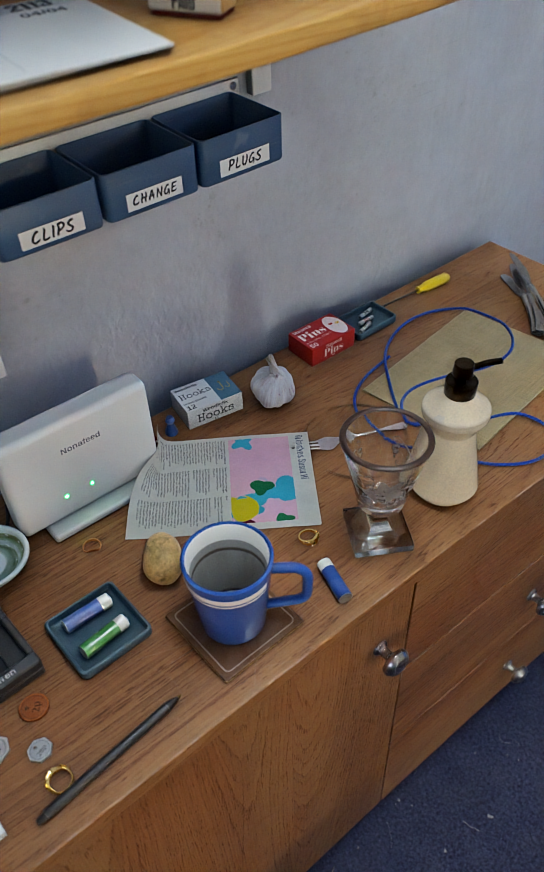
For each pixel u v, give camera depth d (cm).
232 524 68.5
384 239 108.6
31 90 44.8
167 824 71.5
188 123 77.6
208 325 95.5
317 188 94.8
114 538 80.7
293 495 84.1
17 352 79.9
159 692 67.7
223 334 98.0
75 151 71.6
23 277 75.7
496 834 123.8
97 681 68.8
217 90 78.0
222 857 86.1
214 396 92.8
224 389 93.7
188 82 48.8
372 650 81.9
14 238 63.3
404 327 106.4
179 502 84.0
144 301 86.9
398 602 79.2
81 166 67.4
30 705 67.2
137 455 83.5
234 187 86.4
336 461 87.7
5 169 68.4
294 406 95.1
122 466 82.9
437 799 127.8
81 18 52.5
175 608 73.4
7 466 72.9
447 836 123.8
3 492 75.9
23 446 72.8
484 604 99.0
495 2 97.5
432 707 109.6
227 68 50.1
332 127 91.0
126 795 61.6
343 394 96.4
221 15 53.2
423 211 110.9
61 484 78.6
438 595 85.9
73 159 68.1
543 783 129.2
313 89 86.2
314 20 52.6
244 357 103.0
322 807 100.9
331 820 106.9
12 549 78.8
